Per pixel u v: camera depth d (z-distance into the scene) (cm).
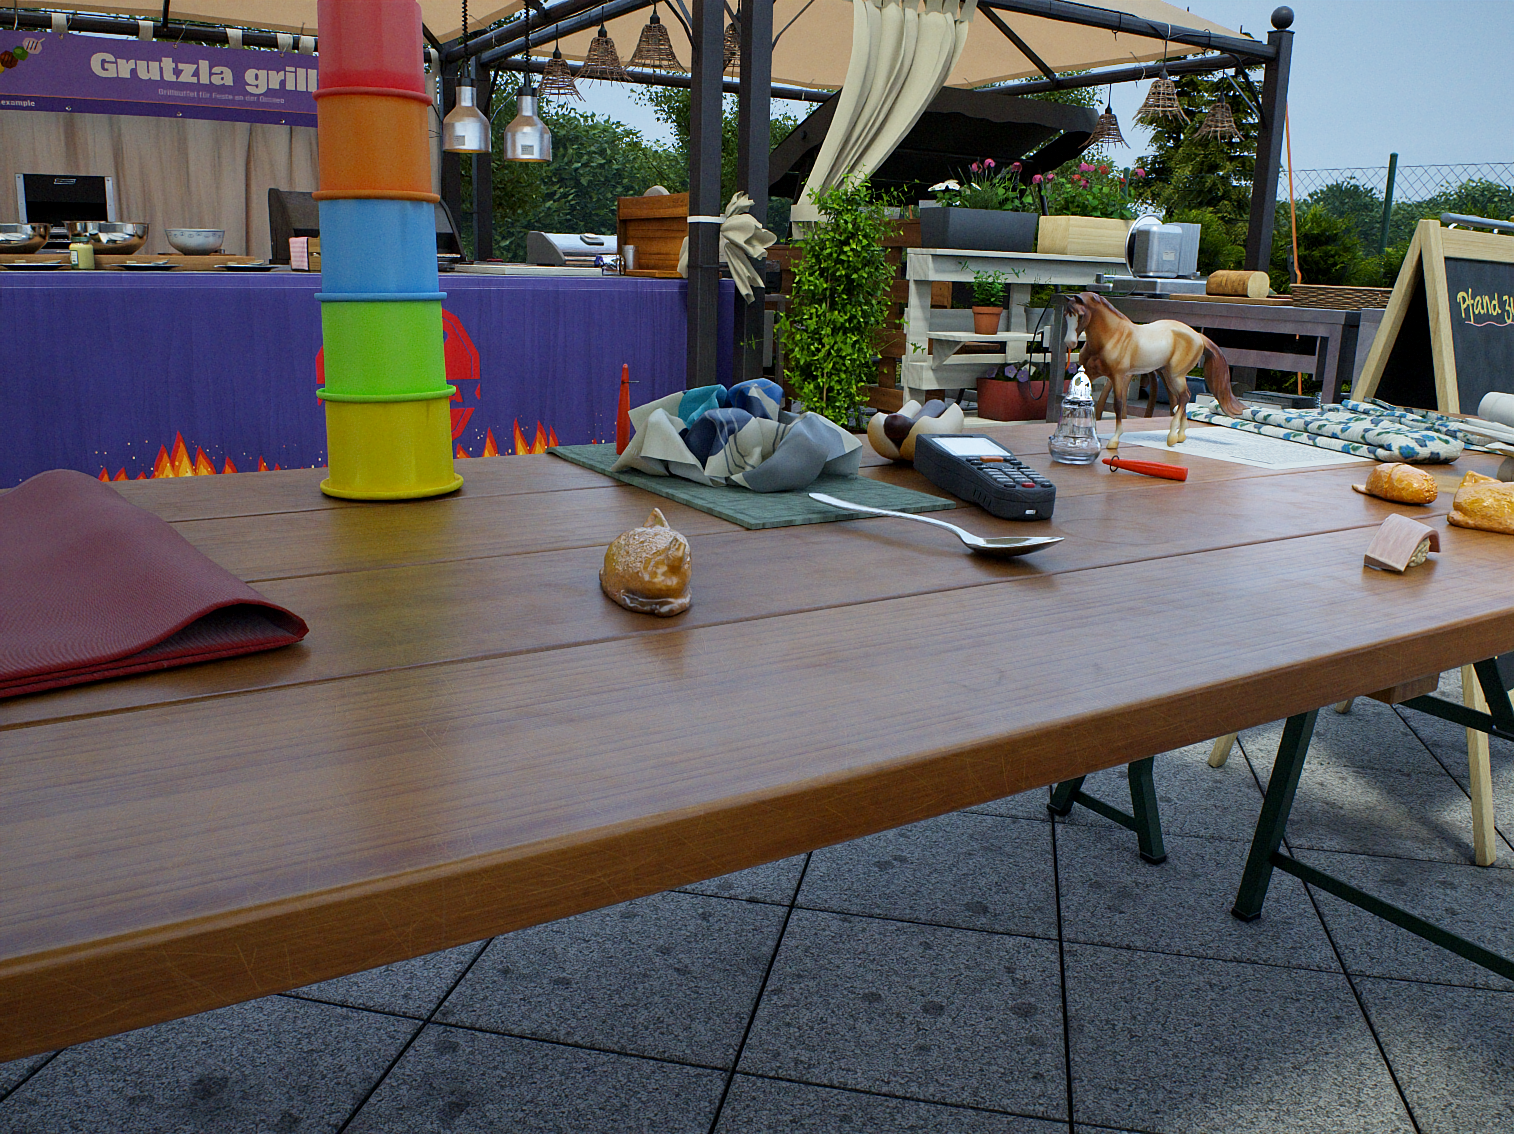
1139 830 198.8
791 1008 156.1
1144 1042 150.4
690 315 458.5
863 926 176.4
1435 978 165.1
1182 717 50.6
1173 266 420.1
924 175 762.8
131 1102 133.4
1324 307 362.5
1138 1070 145.0
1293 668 54.4
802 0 699.3
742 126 448.5
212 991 31.1
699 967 164.7
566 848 36.0
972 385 493.8
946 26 476.3
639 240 521.7
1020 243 487.3
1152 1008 157.6
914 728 45.4
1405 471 94.8
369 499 83.5
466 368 441.0
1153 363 118.8
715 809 38.7
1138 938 174.7
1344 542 80.1
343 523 77.1
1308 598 65.6
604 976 162.0
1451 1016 156.2
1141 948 172.5
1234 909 181.0
